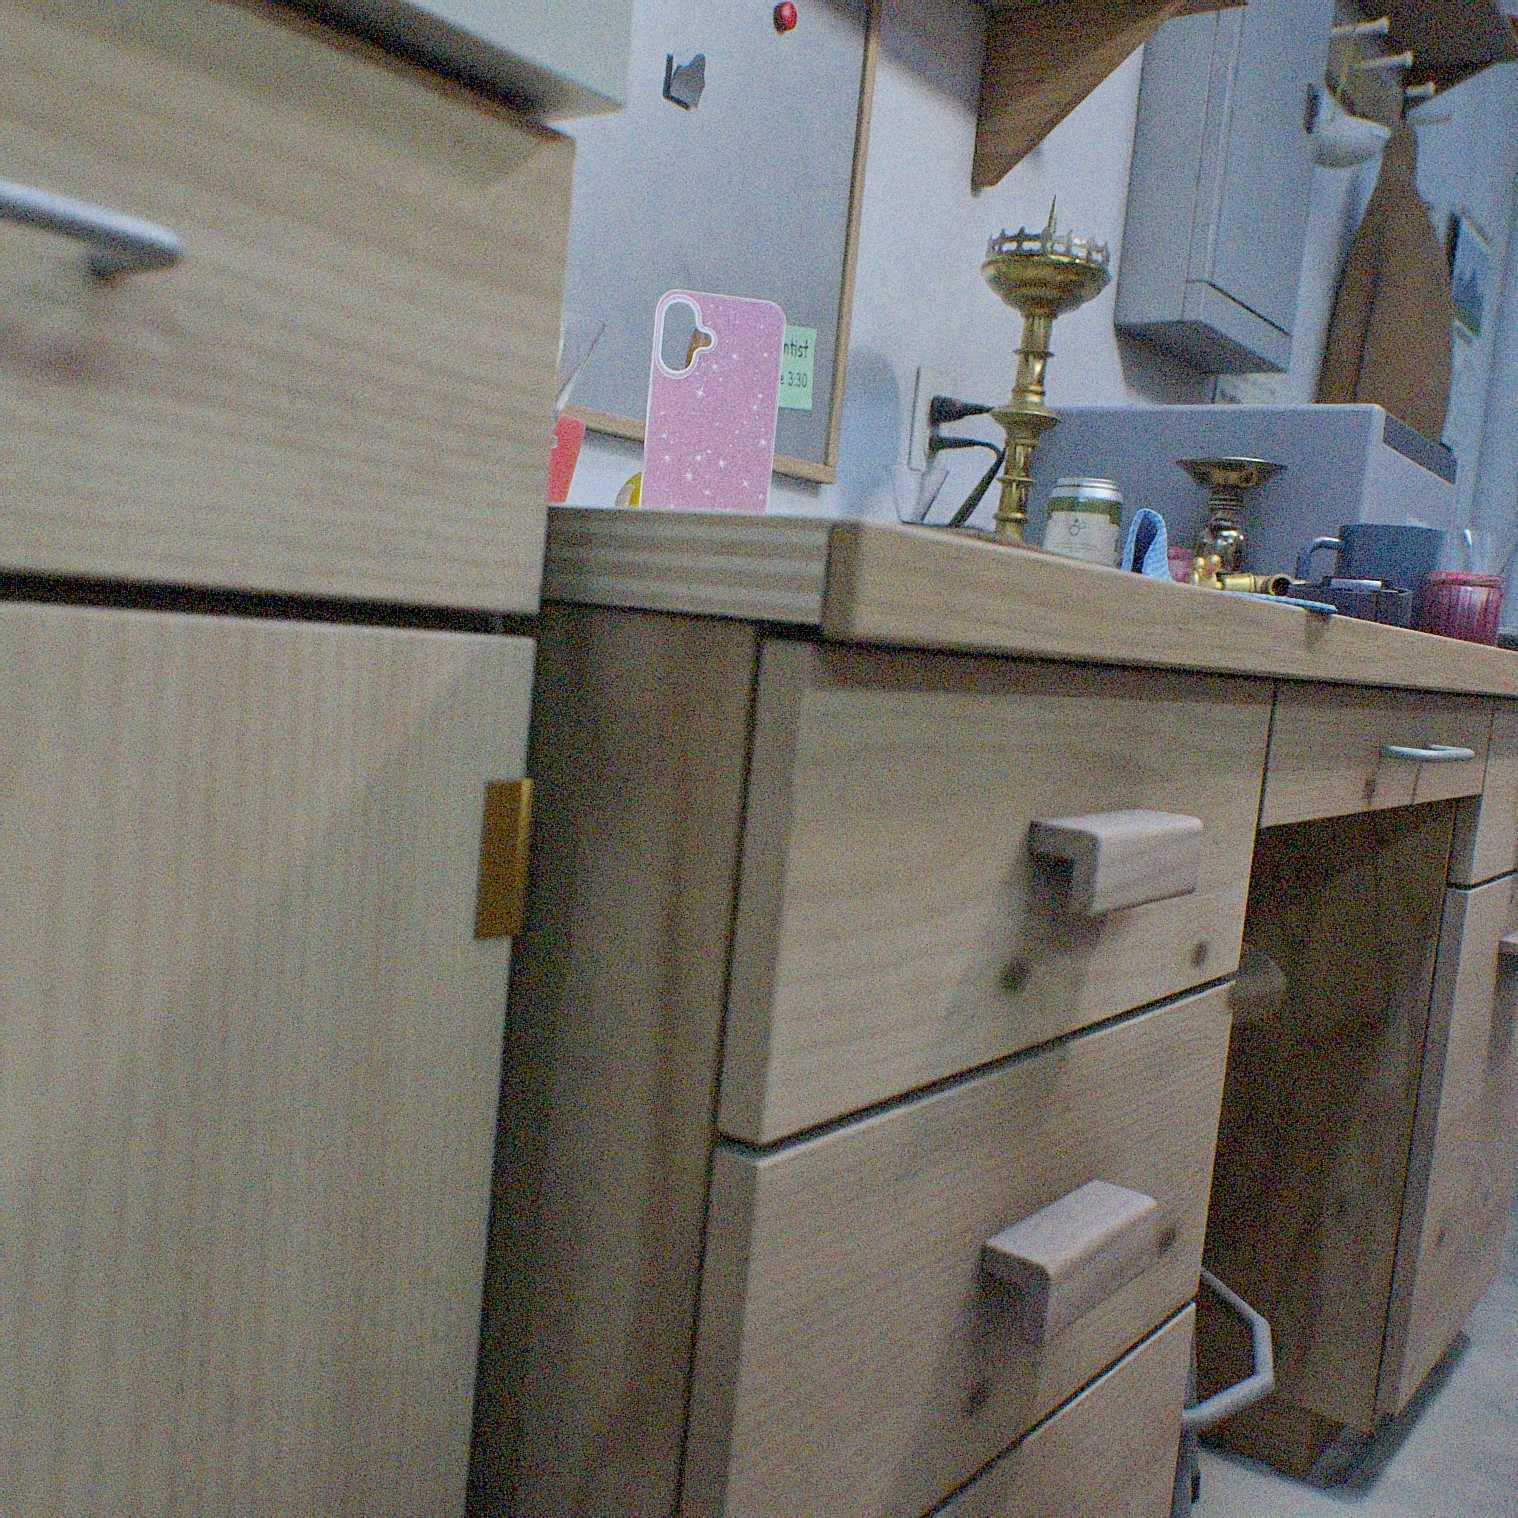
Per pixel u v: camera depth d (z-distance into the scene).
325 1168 0.441
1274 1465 1.375
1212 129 1.925
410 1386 0.479
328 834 0.426
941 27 1.599
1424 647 0.961
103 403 0.358
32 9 0.333
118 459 0.363
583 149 1.199
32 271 0.341
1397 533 1.261
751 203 1.371
